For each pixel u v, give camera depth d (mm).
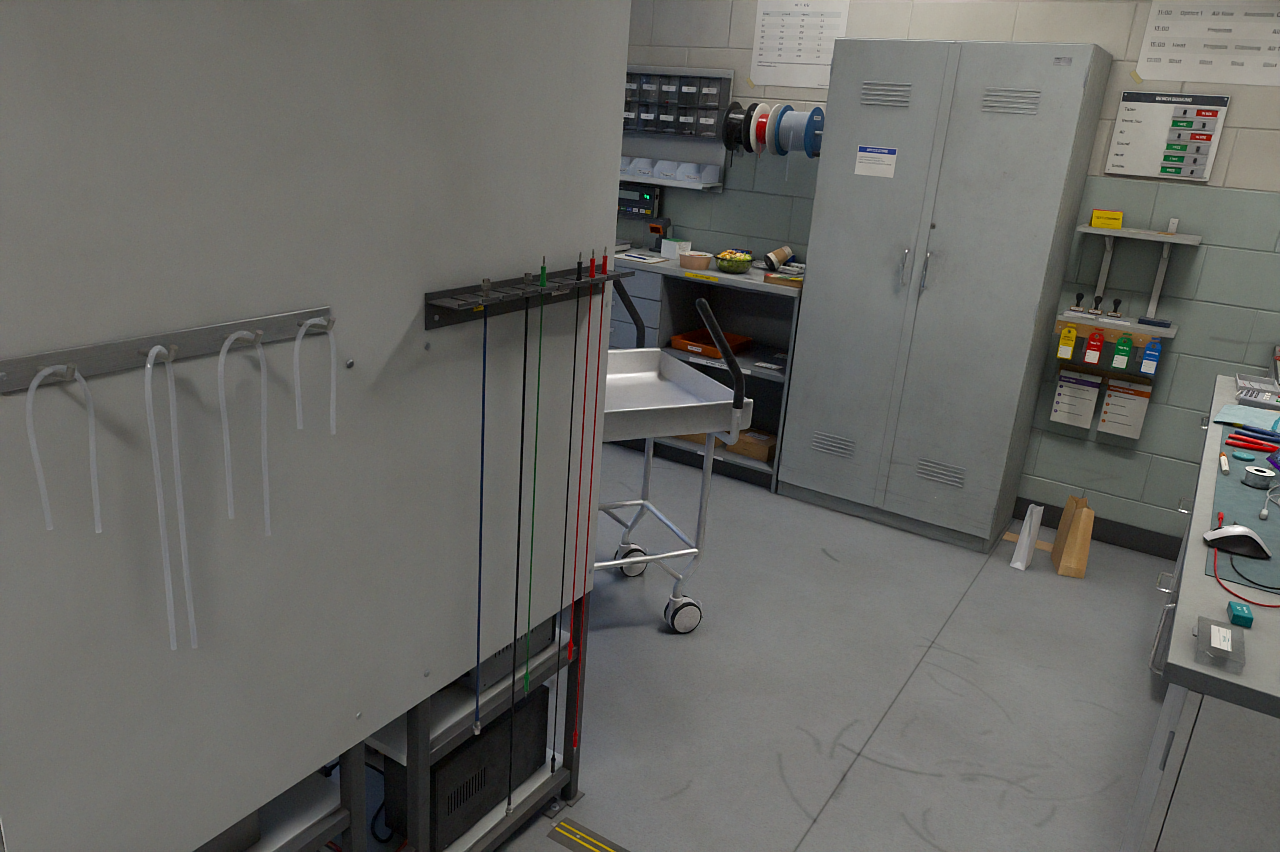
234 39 1051
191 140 1036
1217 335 3447
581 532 1936
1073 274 3661
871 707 2626
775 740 2457
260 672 1295
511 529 1723
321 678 1398
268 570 1266
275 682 1323
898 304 3578
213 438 1146
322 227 1211
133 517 1081
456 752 1865
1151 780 1452
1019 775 2391
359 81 1207
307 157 1168
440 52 1312
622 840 2084
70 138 930
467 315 1482
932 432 3621
